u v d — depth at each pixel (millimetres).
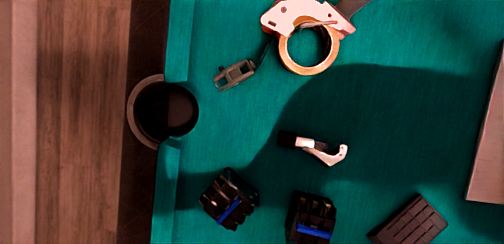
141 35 442
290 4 396
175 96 620
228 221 451
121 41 1240
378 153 479
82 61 1269
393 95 462
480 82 448
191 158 508
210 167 507
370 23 448
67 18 1244
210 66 480
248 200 444
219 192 447
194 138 501
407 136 470
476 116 456
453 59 446
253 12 460
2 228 1247
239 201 430
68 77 1286
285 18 400
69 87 1292
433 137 467
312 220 439
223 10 464
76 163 1348
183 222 528
